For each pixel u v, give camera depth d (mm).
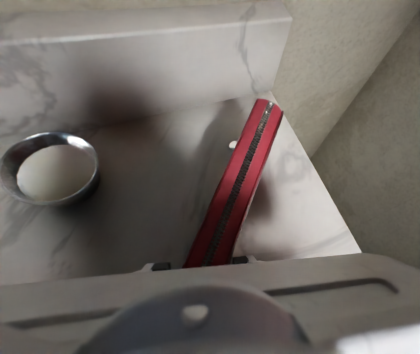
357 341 60
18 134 236
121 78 230
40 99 215
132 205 247
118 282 97
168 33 213
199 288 58
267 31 255
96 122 261
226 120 311
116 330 53
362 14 335
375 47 414
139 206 248
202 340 58
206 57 250
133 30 202
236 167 170
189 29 218
